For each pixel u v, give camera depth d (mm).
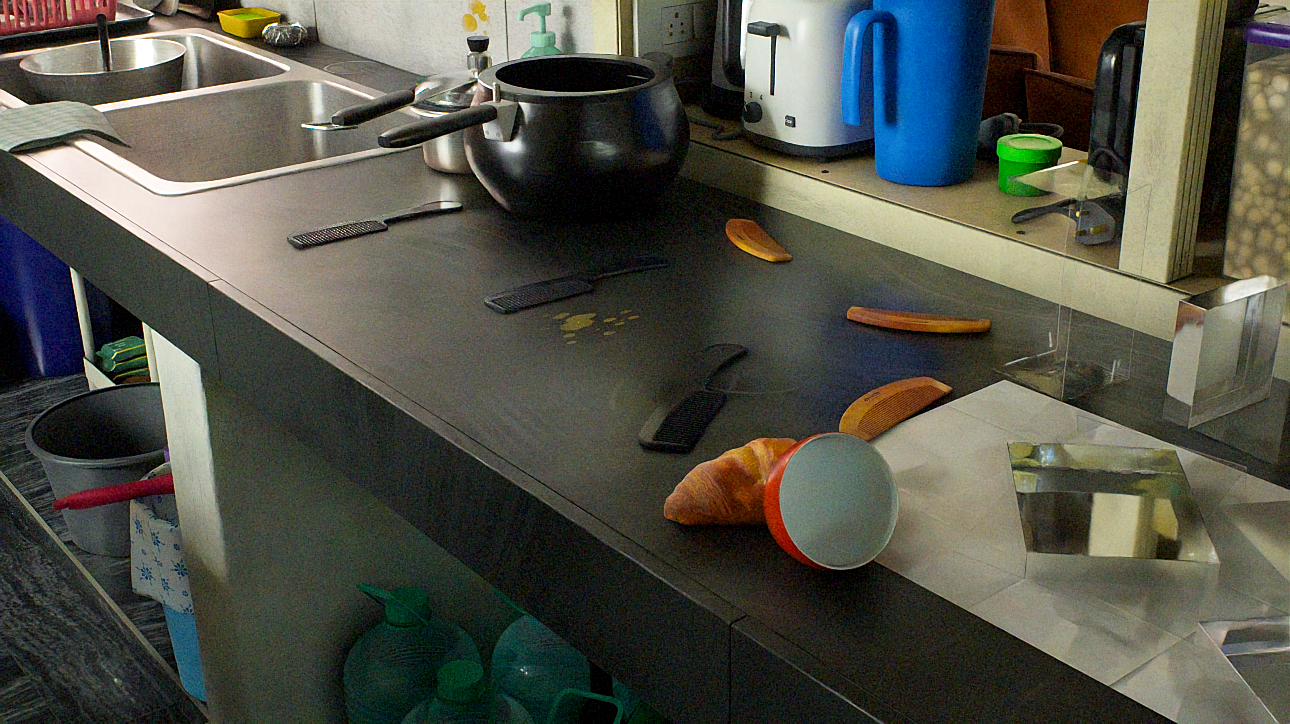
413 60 2371
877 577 991
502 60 2168
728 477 1047
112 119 2191
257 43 2622
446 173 1869
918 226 1551
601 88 1823
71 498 2067
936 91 1564
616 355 1337
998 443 1165
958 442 1167
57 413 2626
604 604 1061
